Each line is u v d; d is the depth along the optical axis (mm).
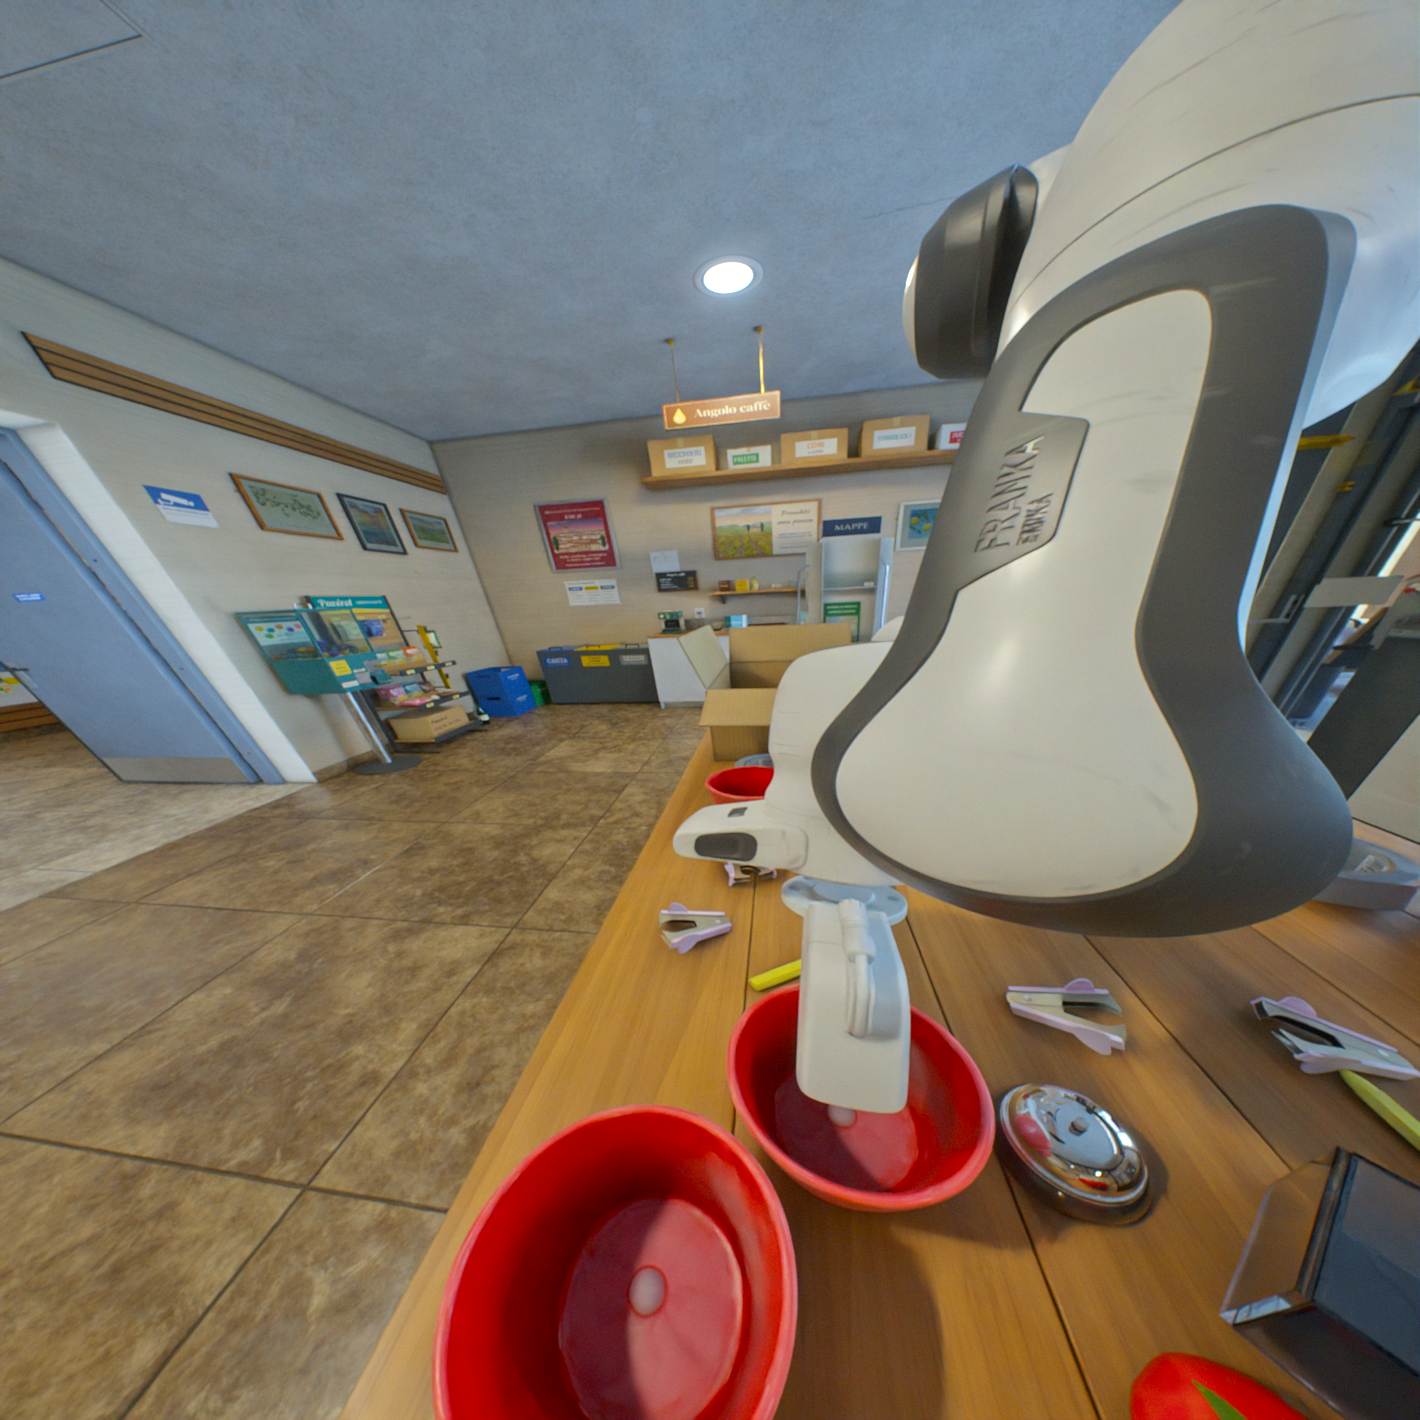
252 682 2222
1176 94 125
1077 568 98
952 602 115
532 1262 182
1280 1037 272
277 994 1108
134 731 2424
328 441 2615
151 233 1470
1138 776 83
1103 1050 279
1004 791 92
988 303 227
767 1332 148
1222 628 85
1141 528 94
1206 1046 281
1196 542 89
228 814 2159
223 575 2119
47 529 1848
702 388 2755
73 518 1801
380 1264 639
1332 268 89
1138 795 82
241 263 1612
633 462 3293
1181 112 124
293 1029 1011
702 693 3669
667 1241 204
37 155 1211
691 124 1218
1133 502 95
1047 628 99
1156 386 97
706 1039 302
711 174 1364
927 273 231
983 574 111
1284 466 88
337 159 1262
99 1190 739
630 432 3194
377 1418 166
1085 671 93
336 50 1019
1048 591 101
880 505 3244
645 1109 202
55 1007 1103
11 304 1550
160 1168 765
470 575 3809
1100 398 103
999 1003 317
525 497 3515
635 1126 203
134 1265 650
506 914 1354
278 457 2367
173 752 2477
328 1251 654
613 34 1016
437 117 1168
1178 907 85
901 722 112
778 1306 146
